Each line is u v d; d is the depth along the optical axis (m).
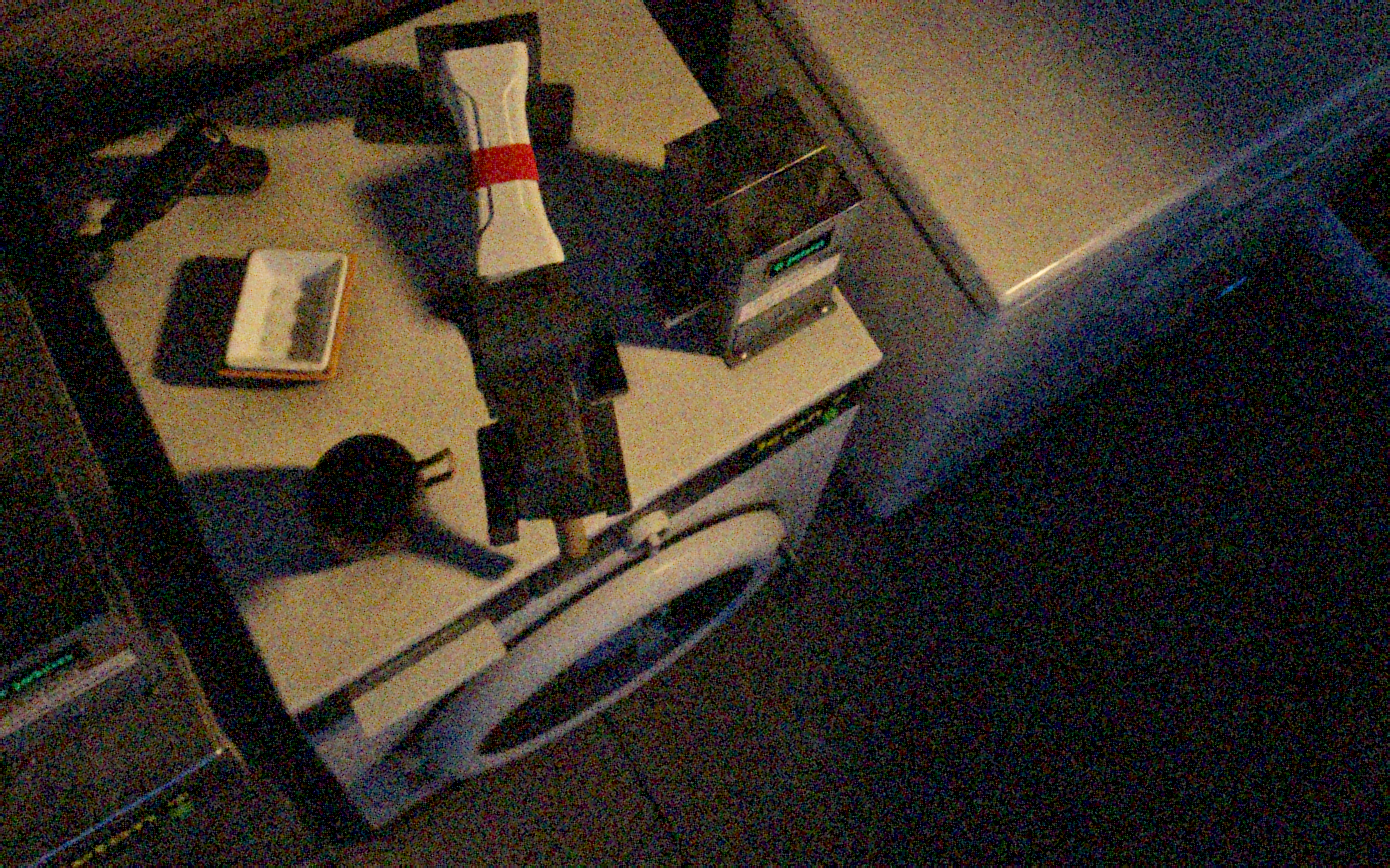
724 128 1.450
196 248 1.517
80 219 1.510
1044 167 1.767
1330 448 2.572
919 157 1.743
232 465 1.416
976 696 2.256
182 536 2.041
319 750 1.483
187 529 2.176
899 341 1.947
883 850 2.125
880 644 2.269
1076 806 2.201
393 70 1.660
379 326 1.510
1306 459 2.553
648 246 1.607
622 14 1.752
